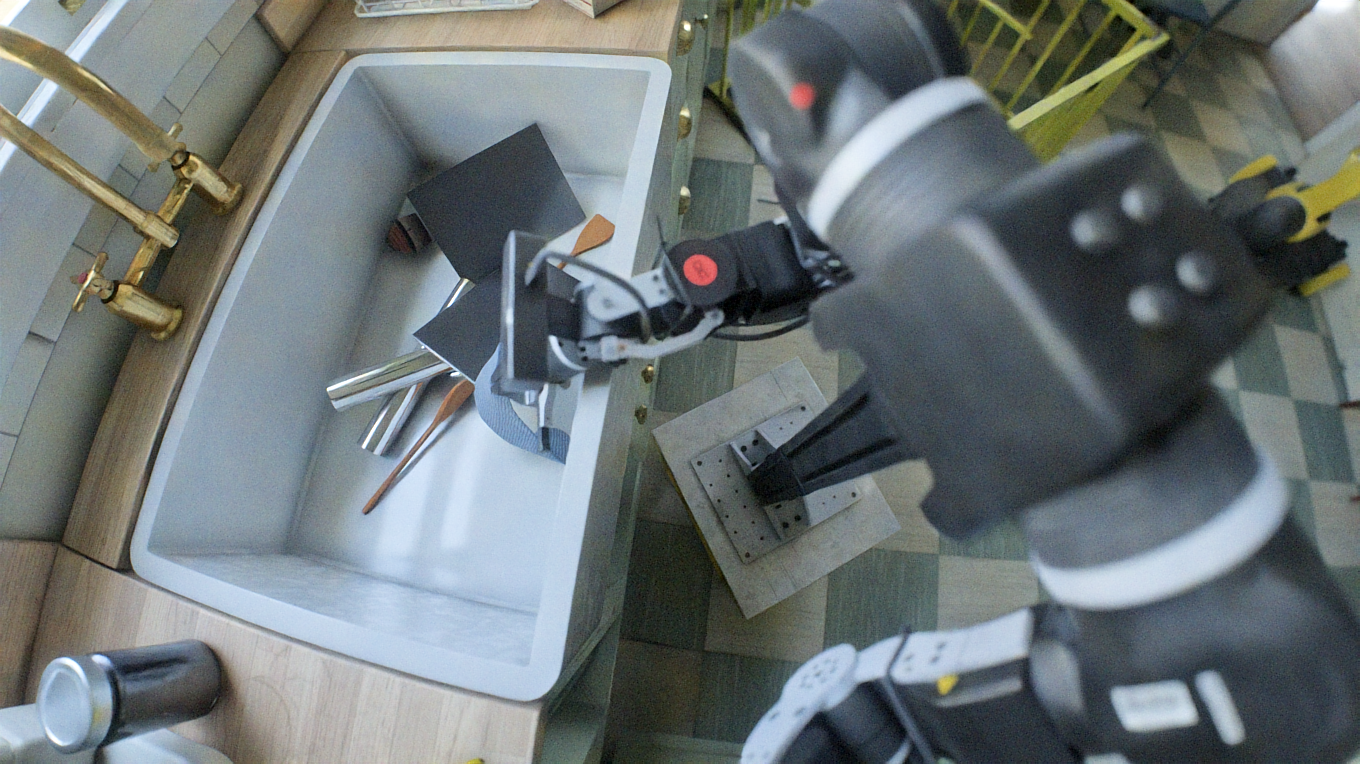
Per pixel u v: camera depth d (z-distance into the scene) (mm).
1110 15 1230
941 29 196
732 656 1168
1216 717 124
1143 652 143
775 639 1180
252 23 599
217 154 596
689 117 1040
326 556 633
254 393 566
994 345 154
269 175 573
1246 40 2078
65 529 415
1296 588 112
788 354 1442
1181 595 135
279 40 641
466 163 714
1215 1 1946
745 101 247
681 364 1436
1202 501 132
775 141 241
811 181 228
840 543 821
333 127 637
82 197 414
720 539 827
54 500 417
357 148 695
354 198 708
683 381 1418
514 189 752
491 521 651
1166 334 128
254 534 575
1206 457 134
